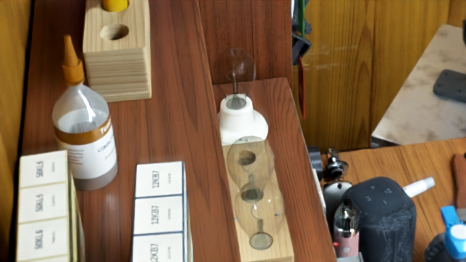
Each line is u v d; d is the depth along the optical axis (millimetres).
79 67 823
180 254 680
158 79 1012
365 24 2428
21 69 1024
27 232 705
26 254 688
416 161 1555
